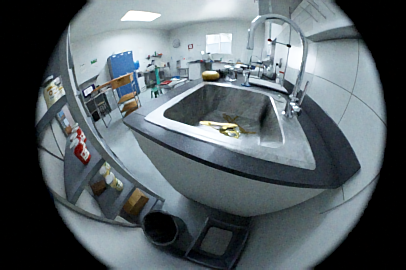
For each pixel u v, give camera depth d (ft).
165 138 0.724
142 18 4.591
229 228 1.846
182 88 1.703
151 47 10.222
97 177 1.205
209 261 0.815
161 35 10.521
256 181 0.538
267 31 5.582
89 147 0.847
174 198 2.585
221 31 9.611
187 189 1.474
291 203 0.615
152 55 10.783
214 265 0.658
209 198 1.325
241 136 1.553
